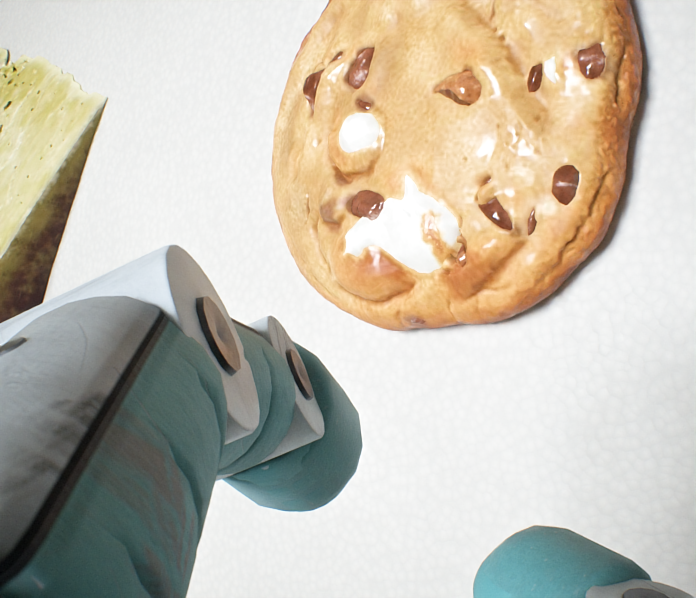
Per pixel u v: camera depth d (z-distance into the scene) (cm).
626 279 19.0
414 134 20.5
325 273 22.9
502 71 19.2
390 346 23.0
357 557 23.0
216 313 6.7
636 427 18.5
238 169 27.6
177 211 29.5
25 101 36.4
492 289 19.8
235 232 27.4
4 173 34.9
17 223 32.9
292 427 8.8
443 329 22.0
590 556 10.3
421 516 21.8
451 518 21.2
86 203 33.4
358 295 22.4
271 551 25.1
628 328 18.8
